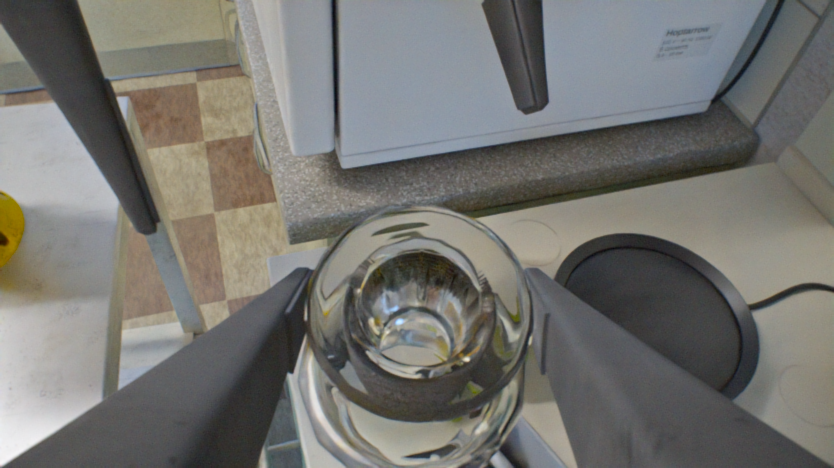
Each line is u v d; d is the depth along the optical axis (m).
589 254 0.587
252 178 1.856
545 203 0.713
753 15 0.641
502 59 0.170
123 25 1.899
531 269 0.155
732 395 0.497
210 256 1.666
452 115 0.624
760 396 0.523
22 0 0.118
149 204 0.131
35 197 0.737
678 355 0.524
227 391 0.093
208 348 0.107
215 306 1.570
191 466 0.076
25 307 0.643
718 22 0.634
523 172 0.673
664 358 0.103
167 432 0.080
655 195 0.666
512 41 0.162
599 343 0.109
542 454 0.386
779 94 0.714
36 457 0.074
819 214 0.667
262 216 1.767
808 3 0.648
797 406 0.520
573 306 0.128
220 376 0.097
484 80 0.601
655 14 0.601
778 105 0.718
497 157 0.685
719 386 0.510
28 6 0.118
